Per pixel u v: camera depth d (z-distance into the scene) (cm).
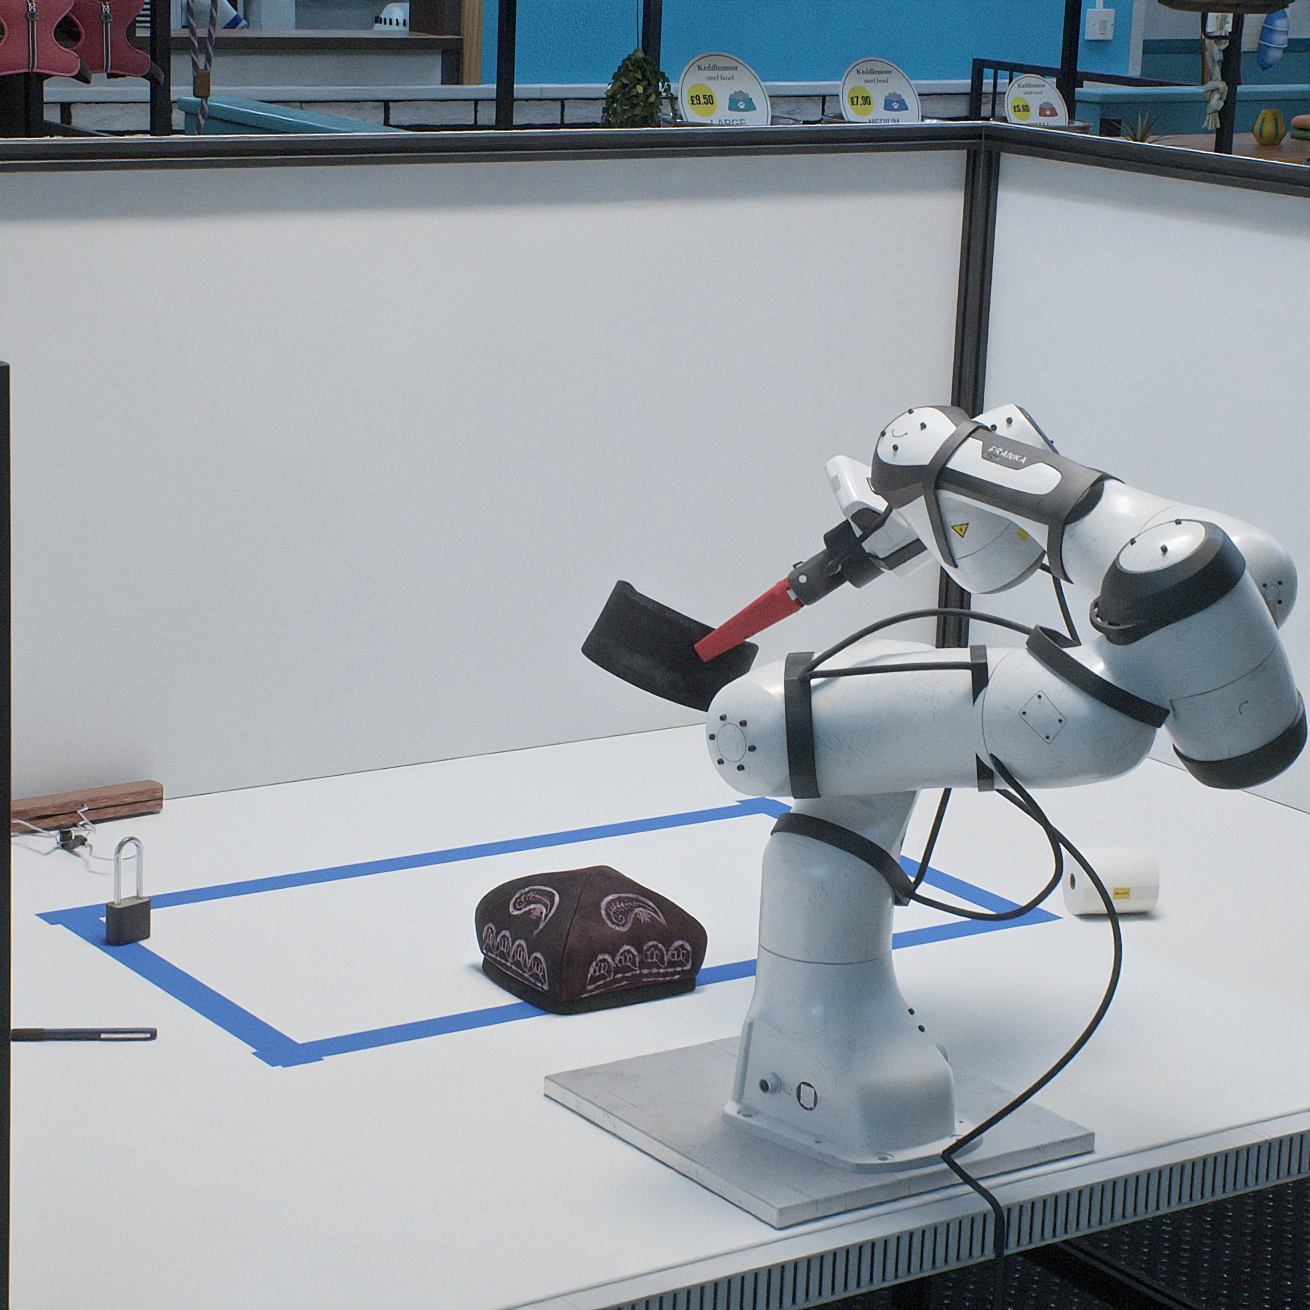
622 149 385.2
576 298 389.5
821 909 278.0
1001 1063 303.8
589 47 913.1
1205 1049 309.7
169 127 545.4
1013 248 417.1
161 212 357.2
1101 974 328.7
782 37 947.8
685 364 400.3
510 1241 261.6
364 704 384.8
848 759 269.8
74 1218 262.8
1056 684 259.1
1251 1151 289.4
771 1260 261.0
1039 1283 464.4
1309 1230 486.4
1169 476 399.0
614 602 314.5
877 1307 454.6
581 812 374.4
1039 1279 465.7
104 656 364.5
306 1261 256.6
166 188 356.9
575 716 402.1
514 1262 257.9
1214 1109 295.2
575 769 391.2
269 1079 292.6
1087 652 260.8
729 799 381.8
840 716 269.2
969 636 431.3
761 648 416.2
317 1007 310.4
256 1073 293.8
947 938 337.2
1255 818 383.5
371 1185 271.1
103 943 325.3
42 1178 270.1
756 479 410.1
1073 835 373.9
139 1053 297.4
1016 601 423.3
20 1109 283.9
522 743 398.6
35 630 359.2
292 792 377.4
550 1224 265.0
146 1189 268.7
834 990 279.2
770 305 405.7
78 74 527.4
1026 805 281.6
